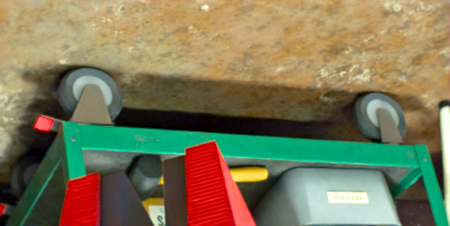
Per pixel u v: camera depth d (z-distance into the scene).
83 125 2.145
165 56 2.293
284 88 2.474
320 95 2.525
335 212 2.342
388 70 2.485
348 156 2.362
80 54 2.236
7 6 2.068
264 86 2.453
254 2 2.190
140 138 2.181
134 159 2.235
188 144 2.218
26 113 2.382
